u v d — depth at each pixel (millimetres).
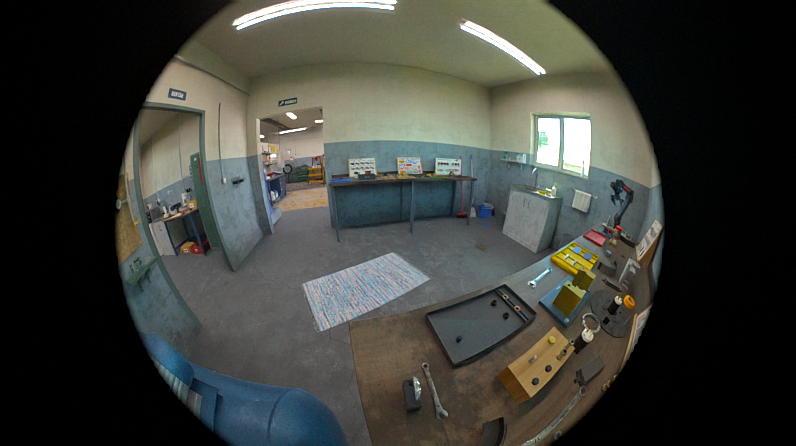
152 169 1166
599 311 199
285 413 198
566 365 140
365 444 378
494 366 213
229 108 1379
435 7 729
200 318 876
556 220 1957
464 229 2931
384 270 1933
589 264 401
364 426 496
